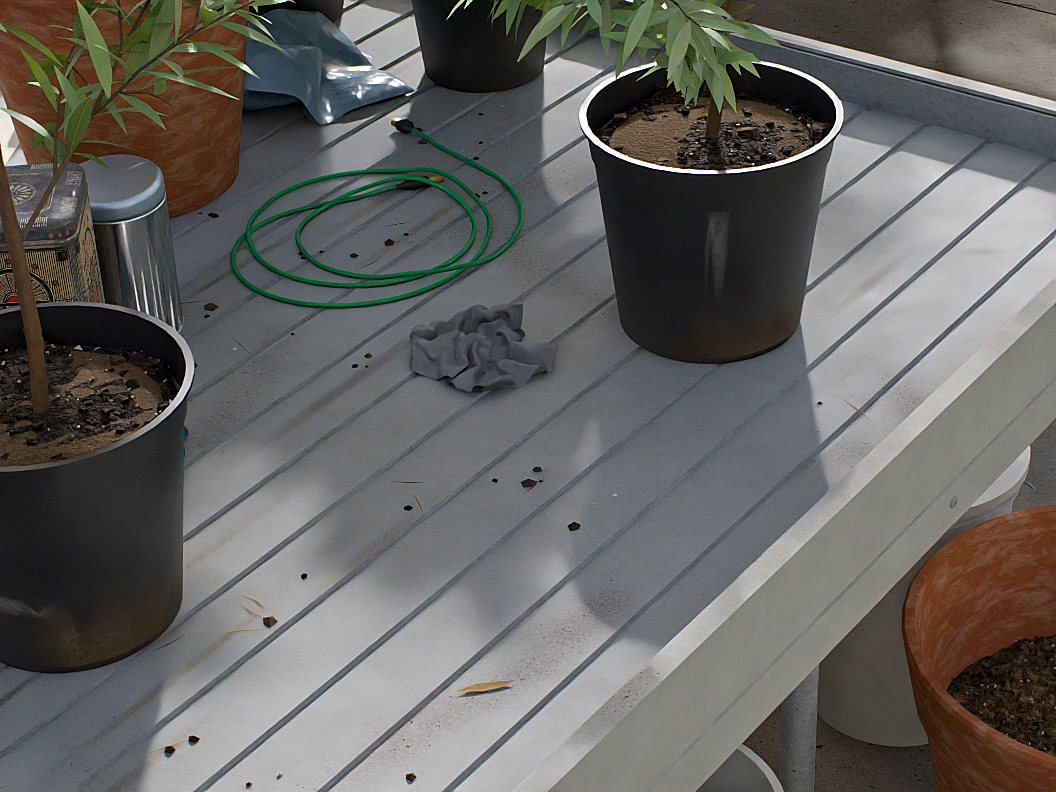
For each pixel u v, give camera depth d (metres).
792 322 1.917
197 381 1.907
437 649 1.606
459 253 2.060
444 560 1.691
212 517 1.748
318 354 1.935
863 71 2.266
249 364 1.926
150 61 1.507
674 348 1.897
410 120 2.296
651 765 1.524
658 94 1.937
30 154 2.129
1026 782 2.069
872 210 2.107
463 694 1.565
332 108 2.317
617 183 1.827
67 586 1.546
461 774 1.499
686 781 1.577
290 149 2.252
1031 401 1.903
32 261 1.766
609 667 1.583
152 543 1.571
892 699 2.583
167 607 1.622
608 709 1.478
